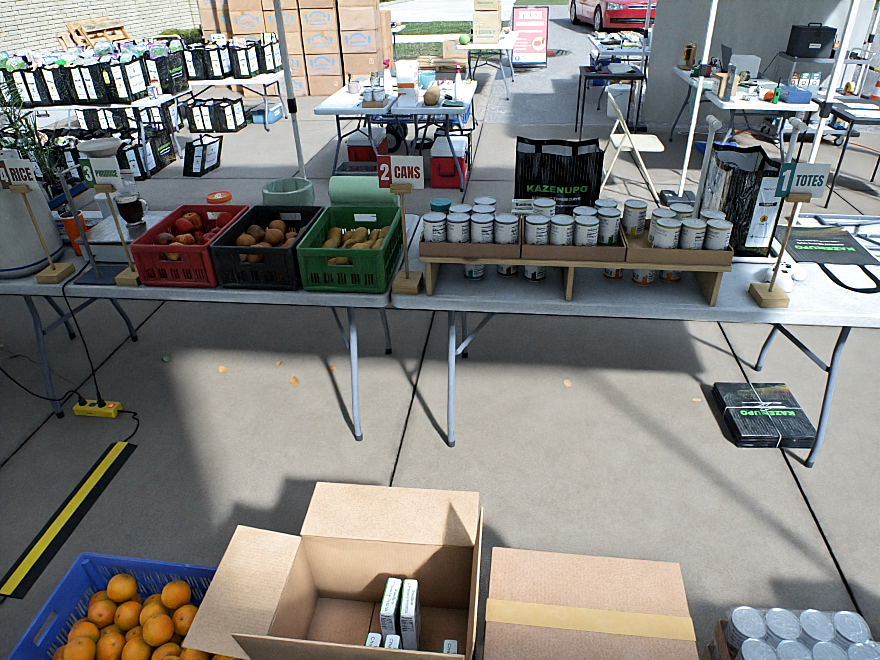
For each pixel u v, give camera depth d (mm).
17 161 1970
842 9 5725
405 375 2847
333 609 1413
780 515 2072
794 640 1225
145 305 3503
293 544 1289
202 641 1084
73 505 2175
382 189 2281
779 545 1965
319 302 2051
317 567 1372
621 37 8128
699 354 2923
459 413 2601
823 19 5773
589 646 1072
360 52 8341
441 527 1309
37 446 2479
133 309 3467
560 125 6862
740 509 2103
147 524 2119
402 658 955
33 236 2186
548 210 1953
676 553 1958
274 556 1257
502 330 3160
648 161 5618
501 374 2833
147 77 5333
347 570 1368
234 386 2808
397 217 2172
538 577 1199
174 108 7161
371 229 2315
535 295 1987
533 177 2260
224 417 2618
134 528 2104
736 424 2390
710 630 1724
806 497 2137
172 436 2519
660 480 2236
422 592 1385
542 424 2525
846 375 2741
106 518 2144
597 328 3151
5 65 5182
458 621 1379
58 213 2755
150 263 2068
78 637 1398
